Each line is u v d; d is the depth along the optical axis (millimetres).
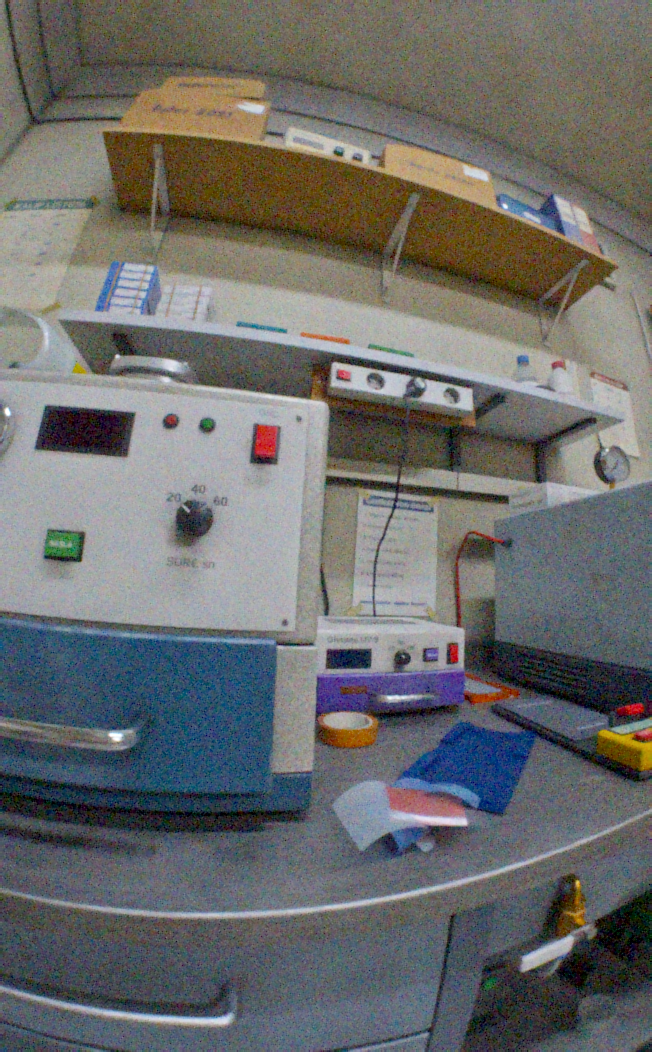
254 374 800
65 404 288
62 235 850
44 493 272
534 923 245
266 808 274
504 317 1190
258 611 301
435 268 1153
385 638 579
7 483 264
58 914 140
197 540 299
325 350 708
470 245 1045
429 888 202
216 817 275
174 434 309
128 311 658
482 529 1015
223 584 298
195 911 167
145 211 919
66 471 280
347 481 939
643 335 1419
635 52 754
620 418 901
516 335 1188
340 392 734
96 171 911
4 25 451
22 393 279
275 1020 172
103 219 892
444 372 771
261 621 300
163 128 705
